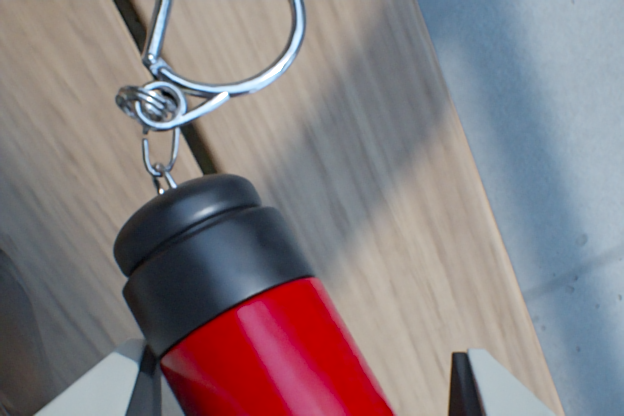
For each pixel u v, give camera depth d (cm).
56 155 33.0
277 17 32.7
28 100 32.0
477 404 16.5
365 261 37.3
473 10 37.1
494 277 39.0
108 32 31.6
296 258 16.9
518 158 40.2
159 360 17.0
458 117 36.0
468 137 39.3
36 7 30.8
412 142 35.7
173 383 16.7
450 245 37.9
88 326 35.9
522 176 40.6
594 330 44.8
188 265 16.3
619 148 41.1
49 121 32.4
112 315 35.9
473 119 39.0
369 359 39.3
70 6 31.0
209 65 32.8
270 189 35.2
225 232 16.4
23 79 31.7
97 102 32.5
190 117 16.9
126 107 17.3
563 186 41.2
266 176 35.0
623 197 42.1
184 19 32.0
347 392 16.2
